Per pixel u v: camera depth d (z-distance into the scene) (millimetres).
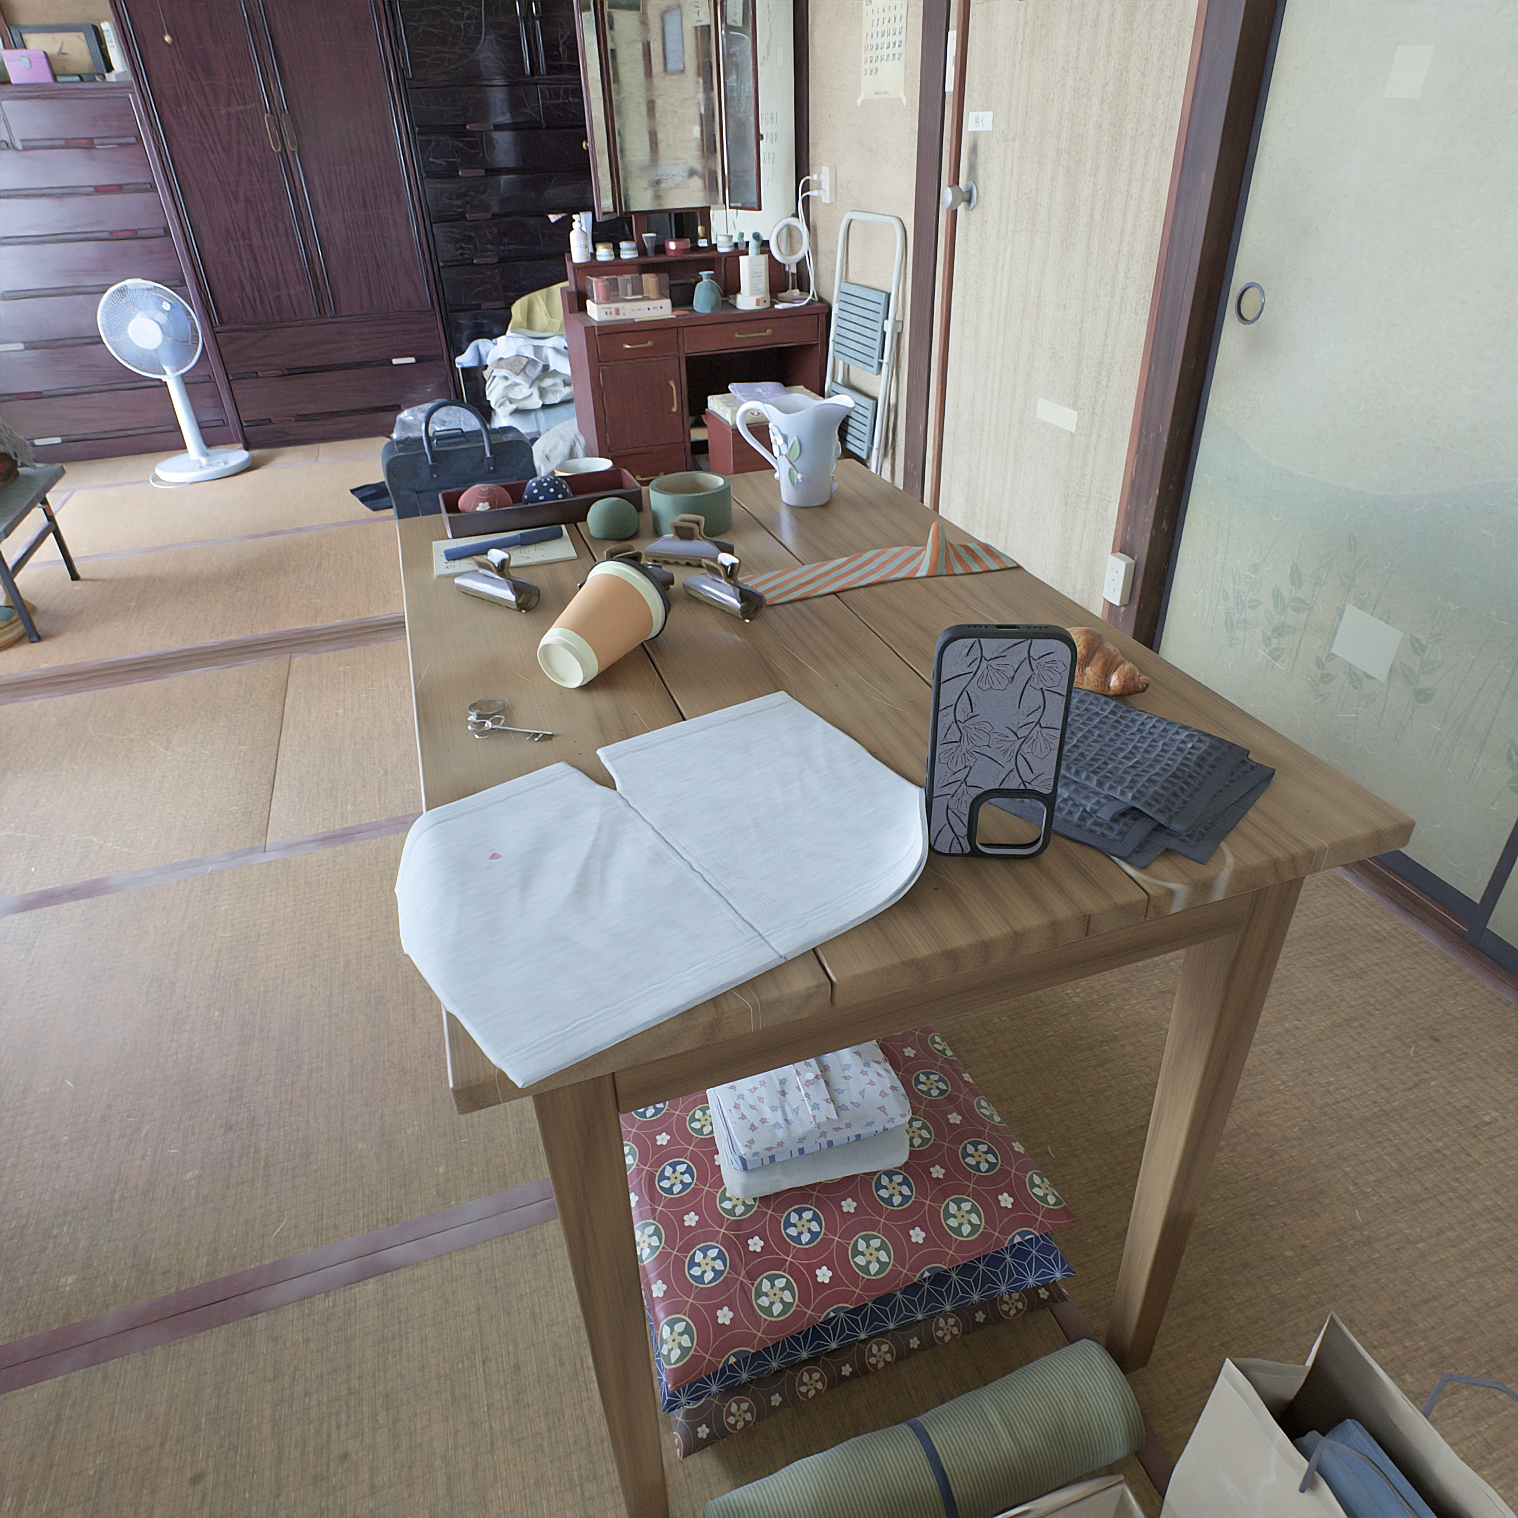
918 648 867
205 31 3538
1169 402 1864
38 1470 978
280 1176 1248
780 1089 1014
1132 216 1882
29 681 2455
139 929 1654
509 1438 988
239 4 3526
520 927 574
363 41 3691
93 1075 1396
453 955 556
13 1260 1165
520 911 586
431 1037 1432
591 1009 519
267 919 1664
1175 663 2078
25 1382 1048
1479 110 1305
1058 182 2065
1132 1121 1271
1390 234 1453
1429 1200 1165
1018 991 645
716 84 3111
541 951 557
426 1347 1066
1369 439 1550
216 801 1969
